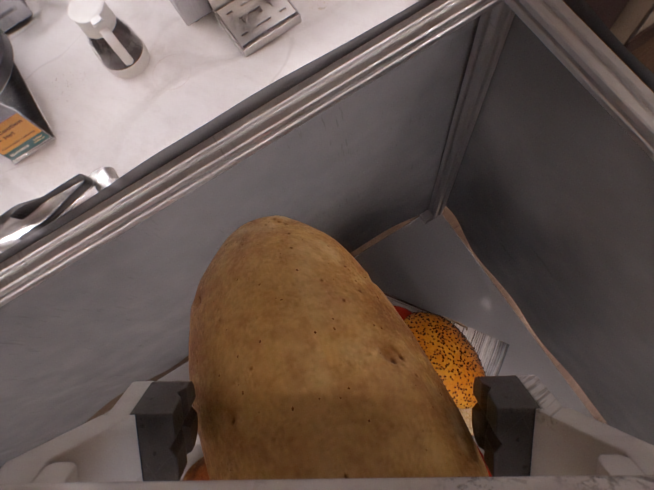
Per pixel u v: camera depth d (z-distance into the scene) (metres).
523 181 0.571
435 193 0.809
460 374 0.466
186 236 0.487
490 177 0.660
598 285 0.551
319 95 0.355
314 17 0.948
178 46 0.967
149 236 0.445
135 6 1.006
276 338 0.122
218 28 0.967
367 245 1.701
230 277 0.140
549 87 0.438
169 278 0.546
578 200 0.496
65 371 0.623
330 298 0.129
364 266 0.899
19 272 0.345
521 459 0.109
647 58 1.765
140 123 0.929
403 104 0.497
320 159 0.512
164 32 0.980
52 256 0.346
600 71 0.335
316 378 0.114
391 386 0.114
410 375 0.120
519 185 0.585
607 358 0.640
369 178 0.631
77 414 0.830
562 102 0.430
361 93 0.437
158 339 0.731
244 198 0.491
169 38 0.975
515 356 0.827
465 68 0.502
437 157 0.686
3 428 0.684
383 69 0.370
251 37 0.925
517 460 0.109
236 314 0.131
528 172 0.549
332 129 0.468
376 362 0.118
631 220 0.437
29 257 0.350
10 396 0.598
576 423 0.100
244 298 0.133
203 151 0.355
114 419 0.105
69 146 0.934
